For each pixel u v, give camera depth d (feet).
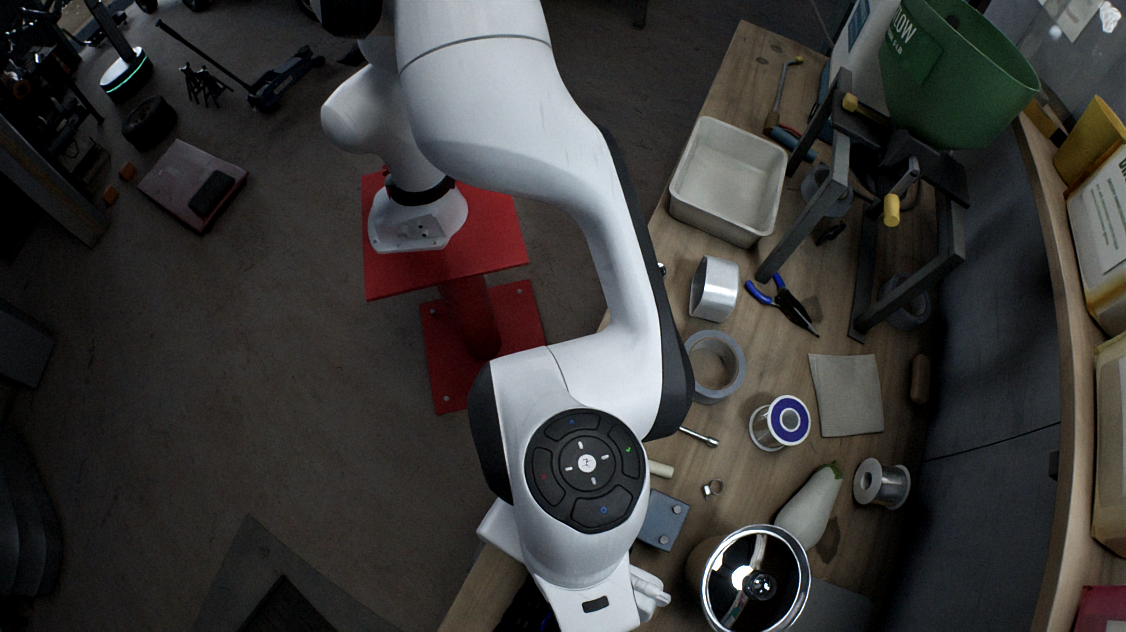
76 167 6.300
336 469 4.890
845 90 1.899
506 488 0.945
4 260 6.589
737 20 8.576
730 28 8.399
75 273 6.200
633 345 1.073
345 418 5.140
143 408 5.136
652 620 1.796
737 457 2.094
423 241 2.908
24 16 3.966
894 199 1.636
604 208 0.969
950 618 1.213
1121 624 0.292
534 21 0.811
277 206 6.493
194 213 6.161
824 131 2.892
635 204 0.993
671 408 1.057
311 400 5.228
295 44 8.536
